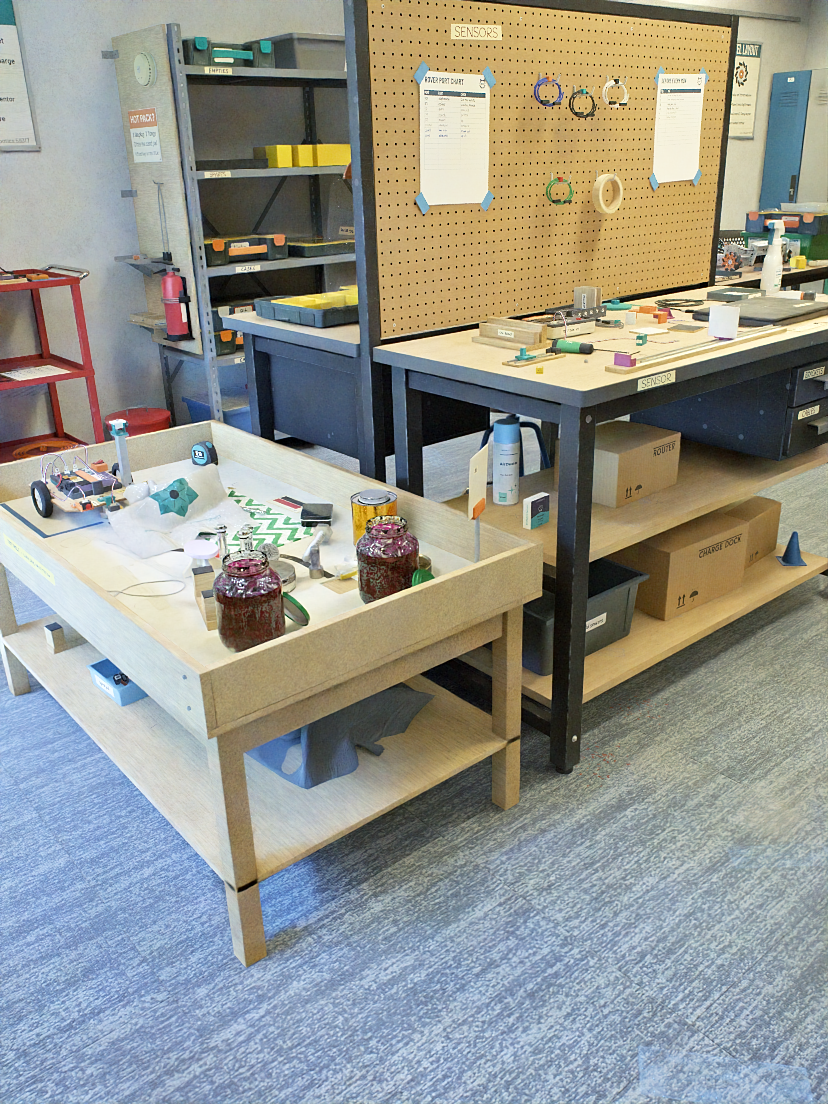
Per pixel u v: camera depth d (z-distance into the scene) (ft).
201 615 5.773
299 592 6.040
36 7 12.024
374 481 7.098
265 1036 4.954
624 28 7.962
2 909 5.860
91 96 12.744
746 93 21.886
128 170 13.333
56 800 6.856
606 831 6.373
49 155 12.611
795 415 7.653
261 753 6.310
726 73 8.995
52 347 13.339
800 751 7.152
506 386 6.121
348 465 14.169
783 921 5.588
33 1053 4.899
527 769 7.040
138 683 5.629
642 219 8.799
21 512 7.602
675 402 8.465
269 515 7.333
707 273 9.694
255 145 14.459
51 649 7.688
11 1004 5.191
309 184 15.181
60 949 5.547
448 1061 4.787
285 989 5.232
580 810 6.584
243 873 5.153
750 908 5.691
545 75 7.544
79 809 6.752
